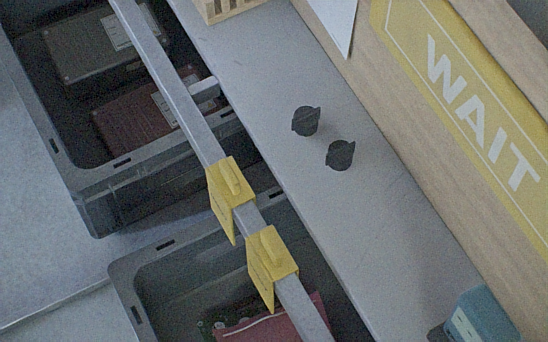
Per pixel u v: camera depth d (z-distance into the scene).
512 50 0.597
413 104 0.790
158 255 1.057
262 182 1.292
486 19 0.610
